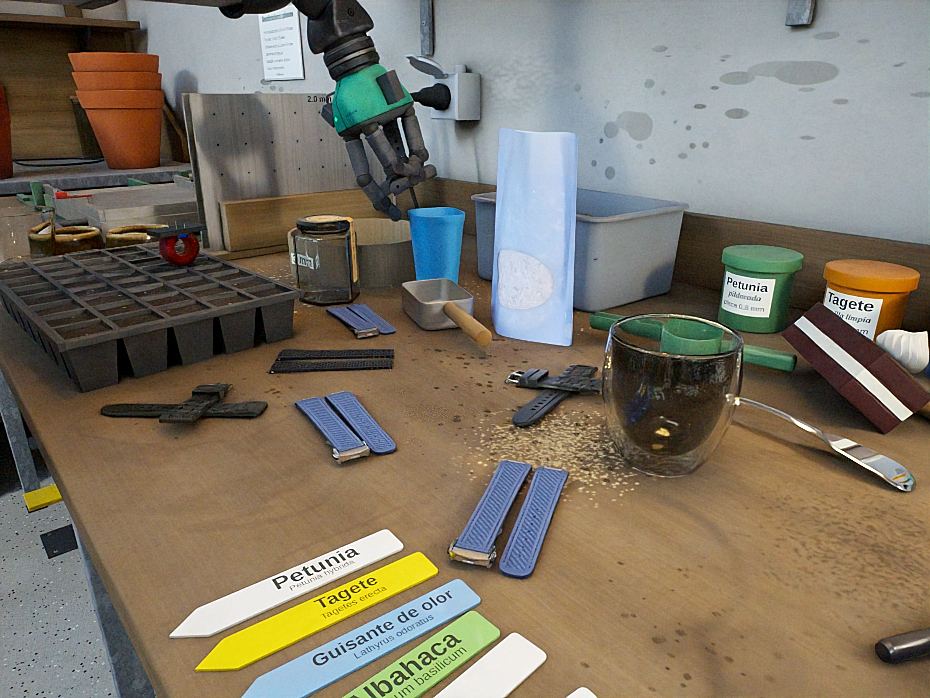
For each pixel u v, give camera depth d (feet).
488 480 1.371
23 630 4.644
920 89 2.073
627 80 2.862
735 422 1.610
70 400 1.741
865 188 2.256
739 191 2.598
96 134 6.323
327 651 0.943
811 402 1.714
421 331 2.243
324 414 1.610
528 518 1.225
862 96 2.198
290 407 1.697
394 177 2.560
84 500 1.308
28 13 7.174
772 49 2.379
